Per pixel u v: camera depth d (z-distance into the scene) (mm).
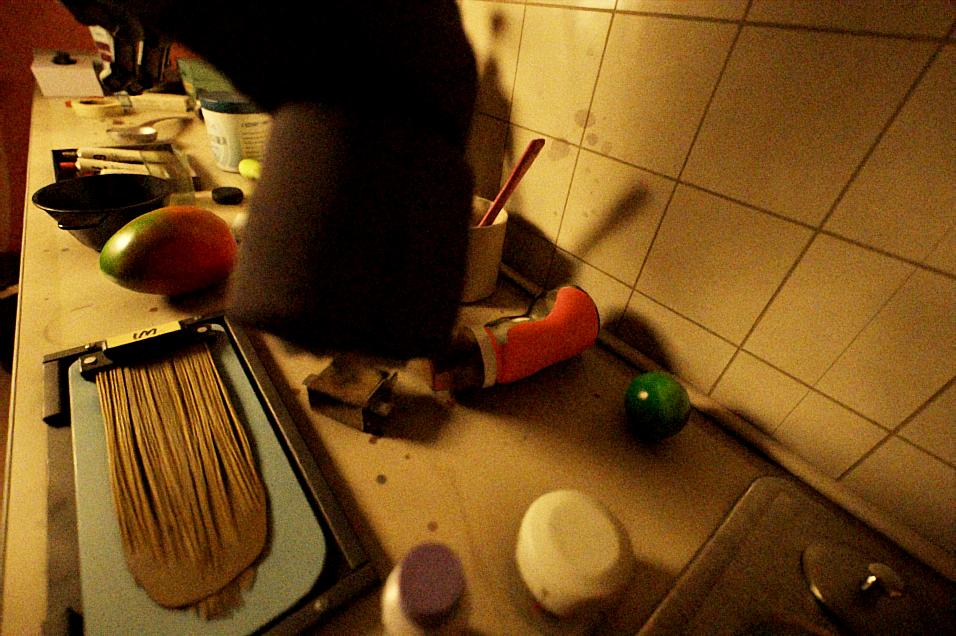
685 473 327
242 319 114
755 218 310
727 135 307
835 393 305
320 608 218
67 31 1266
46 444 284
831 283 286
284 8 97
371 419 332
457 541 265
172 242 391
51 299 412
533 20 404
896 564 281
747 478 330
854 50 243
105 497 255
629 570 206
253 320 111
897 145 242
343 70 114
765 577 266
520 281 523
